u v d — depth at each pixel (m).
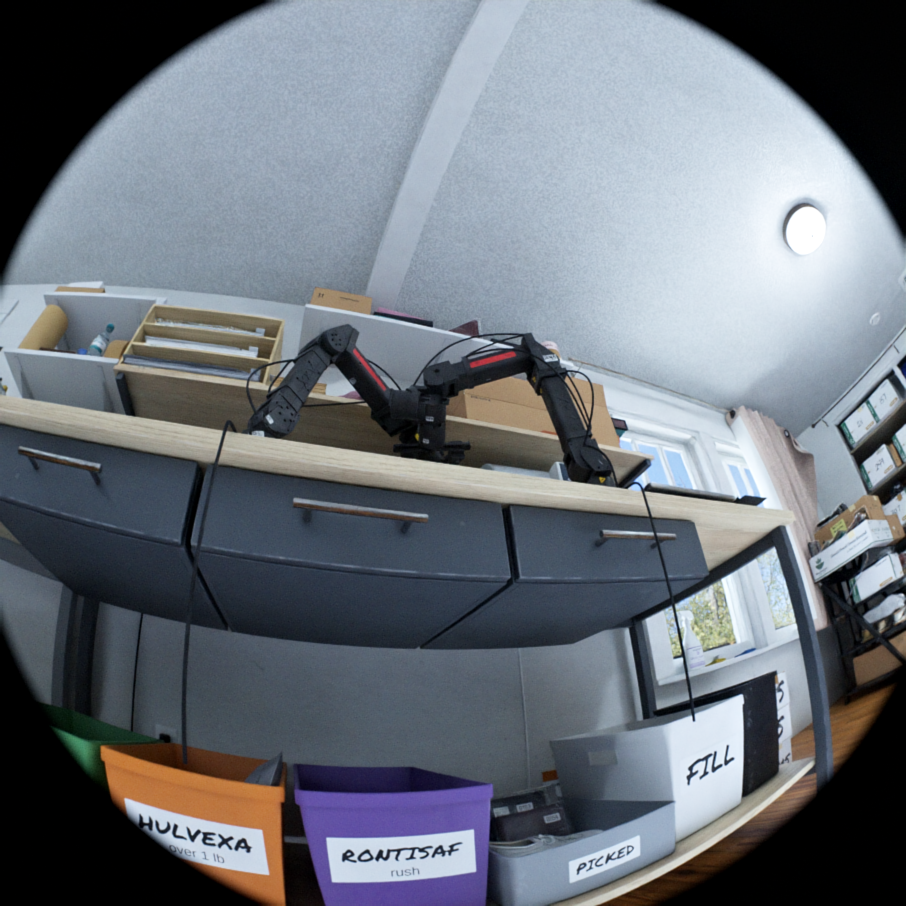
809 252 1.555
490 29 0.845
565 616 0.829
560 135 1.292
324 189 1.415
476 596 0.656
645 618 1.394
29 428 0.422
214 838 0.319
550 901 0.364
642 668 1.322
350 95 1.105
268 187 1.358
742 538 0.973
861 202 1.255
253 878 0.303
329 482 0.599
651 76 1.032
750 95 0.992
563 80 1.094
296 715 0.974
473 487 0.636
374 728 1.030
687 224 1.593
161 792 0.326
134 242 1.379
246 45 0.828
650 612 1.368
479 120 1.241
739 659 1.517
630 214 1.576
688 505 0.783
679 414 2.440
